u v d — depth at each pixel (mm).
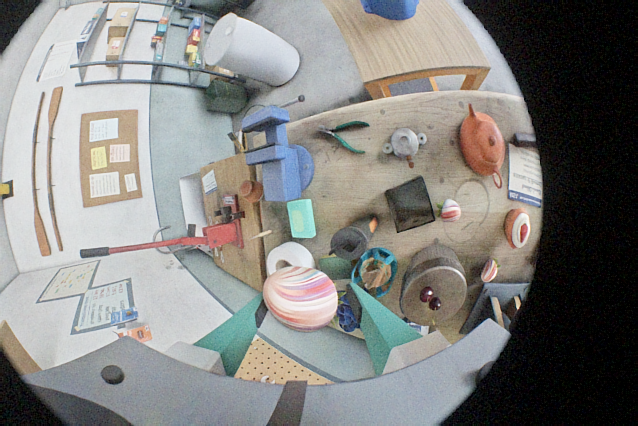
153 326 500
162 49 1167
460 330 109
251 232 682
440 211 193
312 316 71
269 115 347
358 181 342
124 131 1303
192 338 463
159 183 1594
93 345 306
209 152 1948
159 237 1602
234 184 717
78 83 840
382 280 270
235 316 74
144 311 583
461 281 113
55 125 796
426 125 198
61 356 166
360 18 220
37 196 736
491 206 99
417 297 178
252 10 1383
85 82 893
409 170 248
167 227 1125
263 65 1082
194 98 1766
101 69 994
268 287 85
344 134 345
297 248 481
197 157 1854
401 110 231
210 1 1386
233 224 726
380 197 308
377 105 268
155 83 1440
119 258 1181
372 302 61
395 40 188
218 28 879
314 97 1217
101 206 1217
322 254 446
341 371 272
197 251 1313
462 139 131
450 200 170
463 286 107
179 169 1727
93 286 707
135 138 1386
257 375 301
